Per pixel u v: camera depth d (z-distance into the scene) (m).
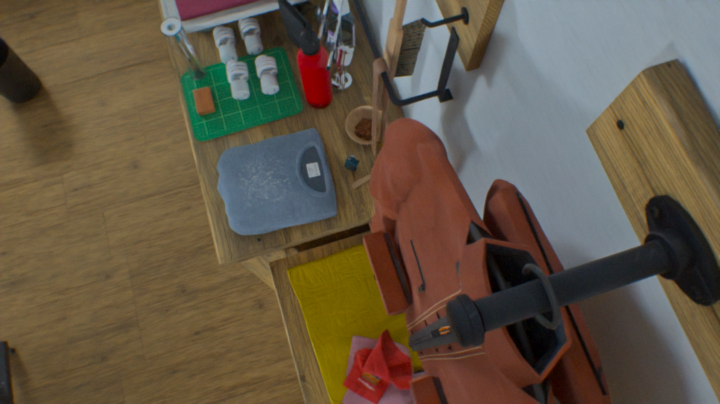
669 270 0.380
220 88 1.386
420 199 0.636
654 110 0.377
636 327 0.552
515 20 0.610
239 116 1.360
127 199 2.228
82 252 2.159
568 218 0.630
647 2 0.395
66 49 2.464
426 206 0.618
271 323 2.060
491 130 0.792
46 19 2.518
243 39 1.413
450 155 1.056
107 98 2.380
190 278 2.119
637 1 0.405
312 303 1.288
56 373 2.012
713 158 0.353
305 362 1.247
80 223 2.198
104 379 2.003
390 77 0.984
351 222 1.270
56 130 2.334
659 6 0.385
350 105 1.369
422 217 0.641
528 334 0.503
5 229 2.194
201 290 2.103
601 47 0.467
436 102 1.039
